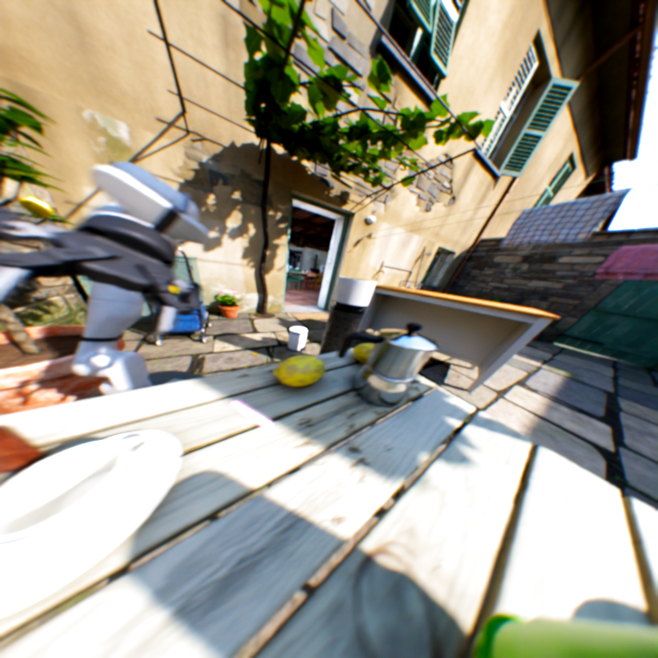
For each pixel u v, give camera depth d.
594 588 0.136
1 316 0.607
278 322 2.333
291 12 0.789
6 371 0.543
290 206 2.149
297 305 3.509
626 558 0.155
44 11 0.971
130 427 0.206
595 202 1.024
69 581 0.110
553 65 2.468
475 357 1.497
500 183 3.346
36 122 0.526
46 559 0.113
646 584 0.145
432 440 0.245
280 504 0.158
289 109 1.252
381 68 0.959
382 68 0.956
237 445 0.203
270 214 2.007
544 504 0.187
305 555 0.132
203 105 1.376
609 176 5.036
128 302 0.431
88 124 1.228
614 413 1.341
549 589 0.132
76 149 1.261
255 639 0.362
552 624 0.078
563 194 4.626
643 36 2.407
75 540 0.123
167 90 1.274
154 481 0.156
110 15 1.050
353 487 0.179
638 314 2.563
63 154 1.249
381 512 0.586
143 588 0.111
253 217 1.952
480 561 0.141
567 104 2.980
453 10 1.733
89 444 0.146
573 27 2.290
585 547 0.158
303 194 2.063
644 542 0.168
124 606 0.104
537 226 1.212
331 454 0.208
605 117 3.507
